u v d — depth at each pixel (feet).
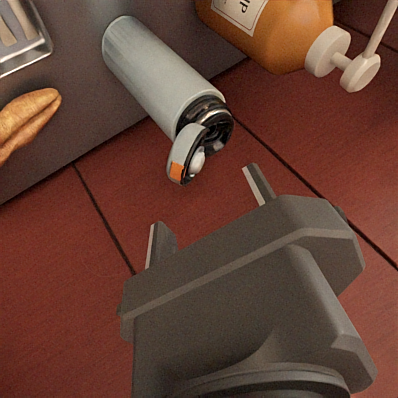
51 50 1.052
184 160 0.797
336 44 0.930
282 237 0.325
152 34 1.101
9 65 1.052
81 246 1.459
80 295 1.351
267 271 0.320
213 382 0.258
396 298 1.080
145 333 0.386
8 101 1.195
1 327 1.368
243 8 1.051
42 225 1.565
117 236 1.437
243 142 1.513
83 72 1.259
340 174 1.327
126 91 1.441
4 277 1.480
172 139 0.999
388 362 1.006
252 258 0.342
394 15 1.660
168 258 0.439
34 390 1.217
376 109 1.428
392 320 1.054
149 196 1.495
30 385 1.229
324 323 0.250
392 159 1.305
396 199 1.228
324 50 0.933
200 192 1.442
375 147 1.346
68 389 1.191
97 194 1.571
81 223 1.516
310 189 1.352
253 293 0.315
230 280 0.347
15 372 1.266
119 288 1.325
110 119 1.524
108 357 1.210
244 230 0.371
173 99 0.922
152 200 1.481
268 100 1.593
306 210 0.344
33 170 1.526
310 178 1.349
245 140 1.516
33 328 1.332
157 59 0.995
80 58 1.207
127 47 1.077
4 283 1.465
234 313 0.315
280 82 1.629
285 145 1.451
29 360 1.275
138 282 0.452
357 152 1.354
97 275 1.375
